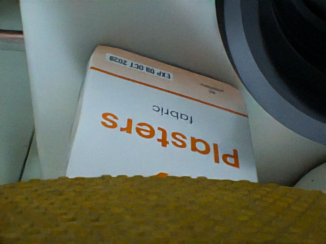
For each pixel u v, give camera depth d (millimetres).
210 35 225
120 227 90
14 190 119
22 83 556
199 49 229
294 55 190
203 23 221
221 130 213
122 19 220
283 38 187
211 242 82
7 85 552
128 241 82
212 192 123
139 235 85
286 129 259
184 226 92
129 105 204
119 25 222
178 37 226
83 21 221
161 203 110
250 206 107
